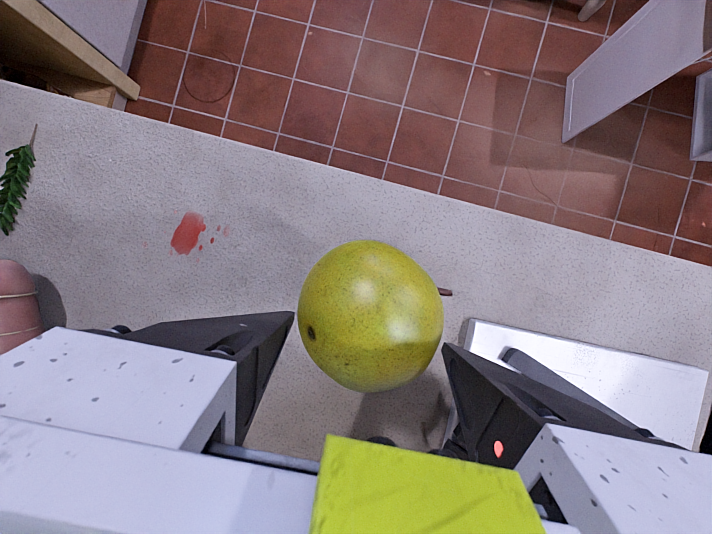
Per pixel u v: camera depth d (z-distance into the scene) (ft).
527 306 0.889
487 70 3.799
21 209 0.959
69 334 0.192
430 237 0.901
